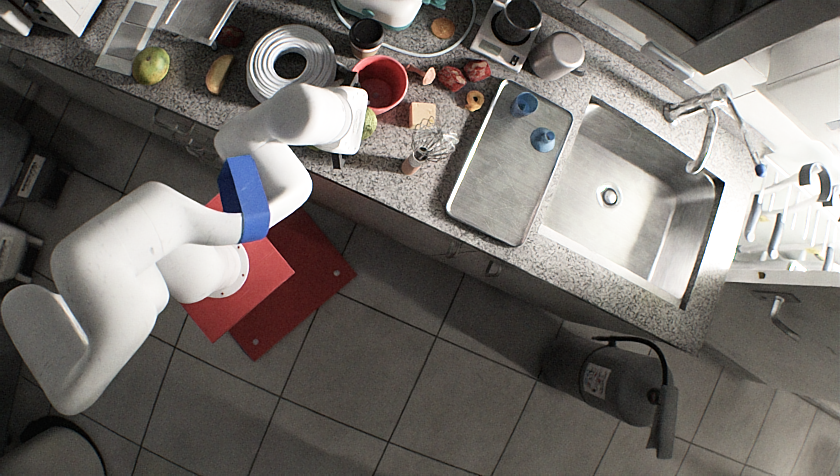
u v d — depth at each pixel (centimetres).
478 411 208.7
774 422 231.3
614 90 118.6
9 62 109.4
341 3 105.7
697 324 122.9
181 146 191.1
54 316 57.6
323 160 110.1
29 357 55.2
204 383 194.4
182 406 193.3
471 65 111.7
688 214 135.1
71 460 165.8
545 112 115.9
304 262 197.4
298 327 198.8
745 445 228.7
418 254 204.2
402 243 189.6
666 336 121.7
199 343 193.9
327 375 200.6
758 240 182.9
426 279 204.8
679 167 129.8
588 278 118.4
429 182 113.2
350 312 201.3
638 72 119.5
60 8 86.0
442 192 113.6
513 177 115.2
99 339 53.1
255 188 66.1
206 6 98.9
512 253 115.9
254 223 65.4
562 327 212.6
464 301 206.9
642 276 141.3
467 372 207.7
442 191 113.6
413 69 110.4
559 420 213.5
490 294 208.2
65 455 164.7
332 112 69.6
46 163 169.1
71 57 101.1
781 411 231.8
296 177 68.8
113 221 56.4
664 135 120.7
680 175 133.4
